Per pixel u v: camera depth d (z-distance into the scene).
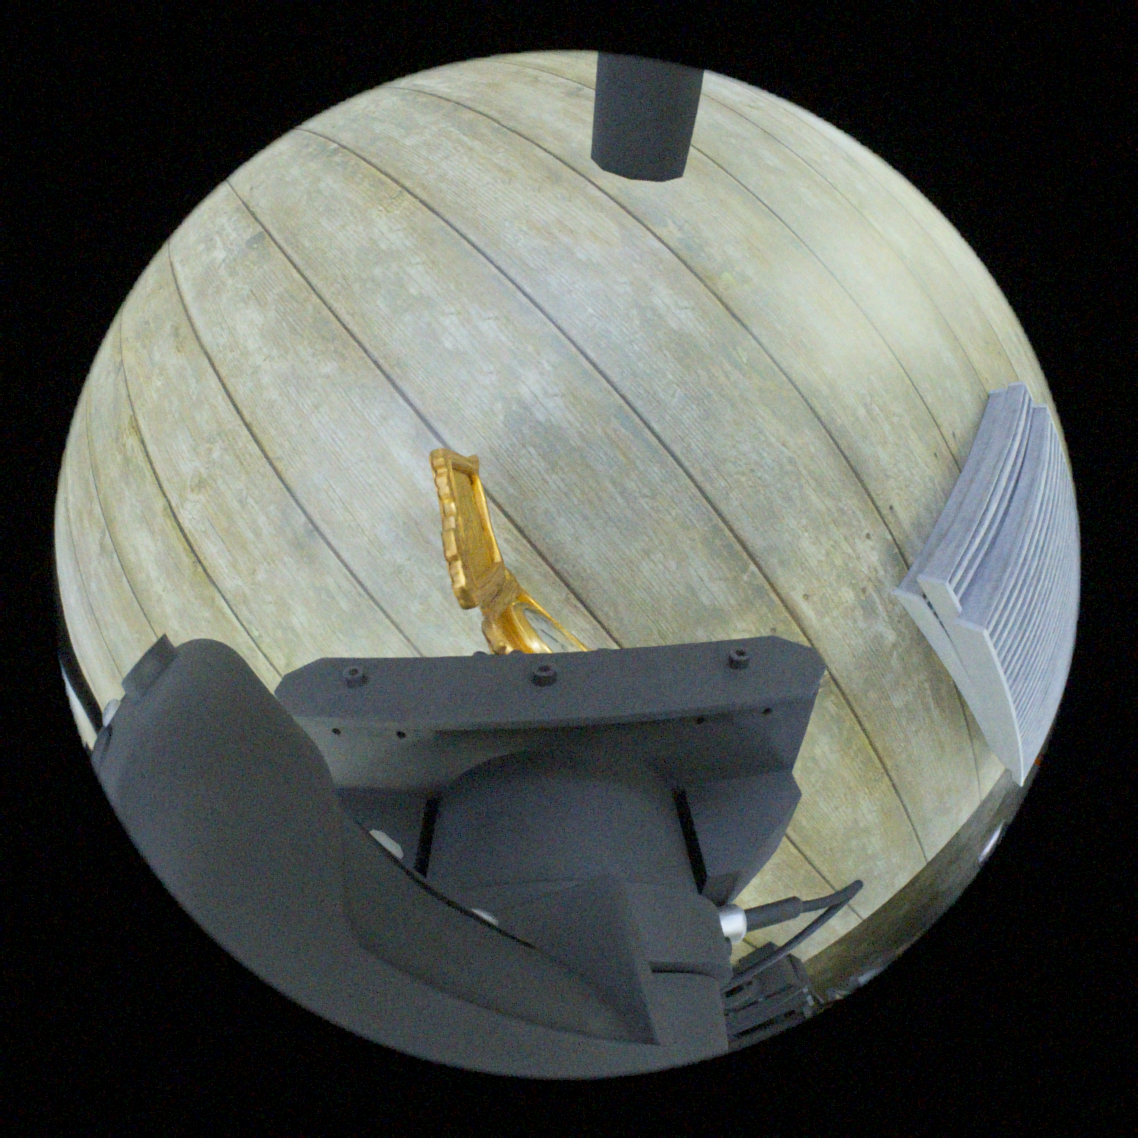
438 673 0.096
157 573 0.261
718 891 0.085
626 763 0.098
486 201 0.237
